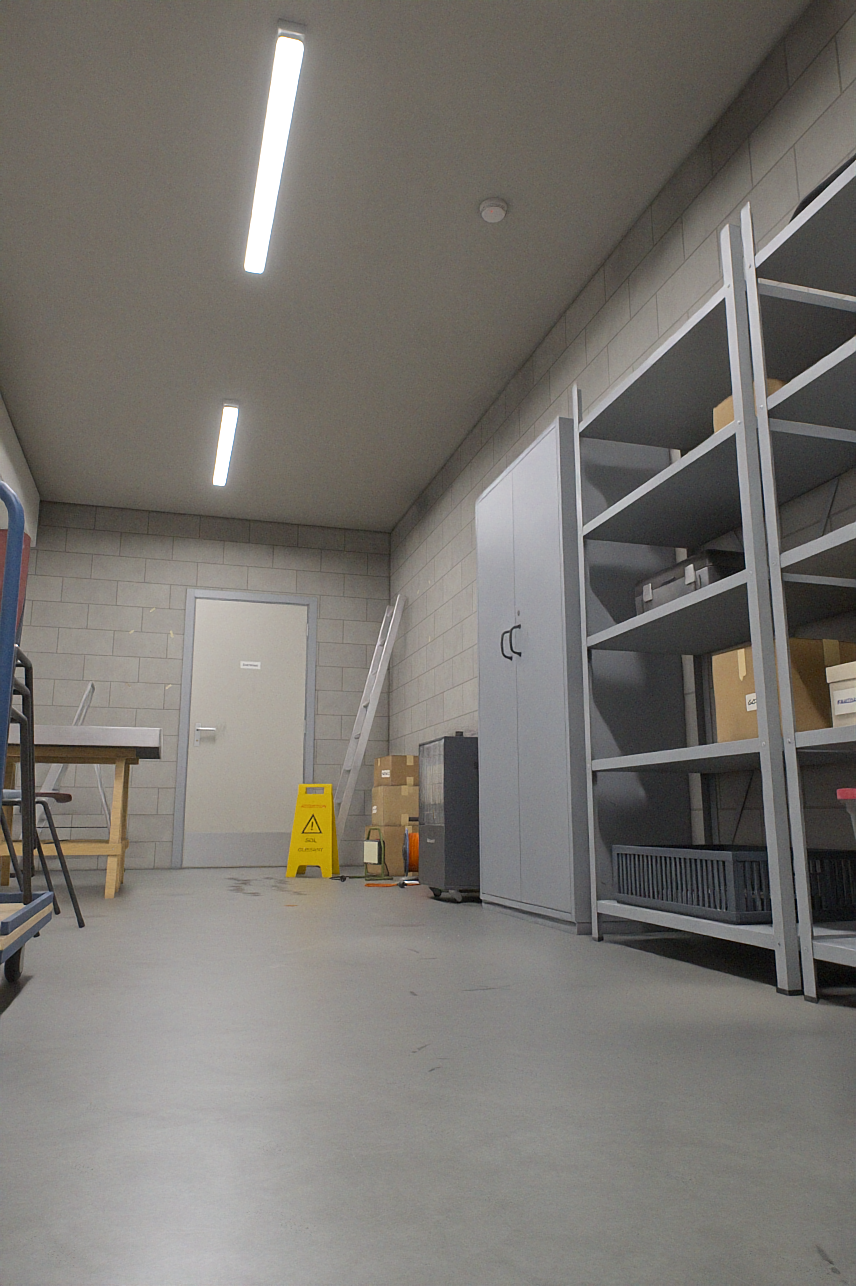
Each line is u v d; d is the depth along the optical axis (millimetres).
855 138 2435
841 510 2407
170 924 3107
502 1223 809
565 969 2180
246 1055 1385
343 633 7281
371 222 3635
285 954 2419
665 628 2573
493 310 4263
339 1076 1272
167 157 3278
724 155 3041
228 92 2985
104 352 4648
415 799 5868
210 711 6860
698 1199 861
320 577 7318
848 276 2136
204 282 4042
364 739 6557
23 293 4127
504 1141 1016
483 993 1879
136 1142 1012
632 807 2955
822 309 2274
